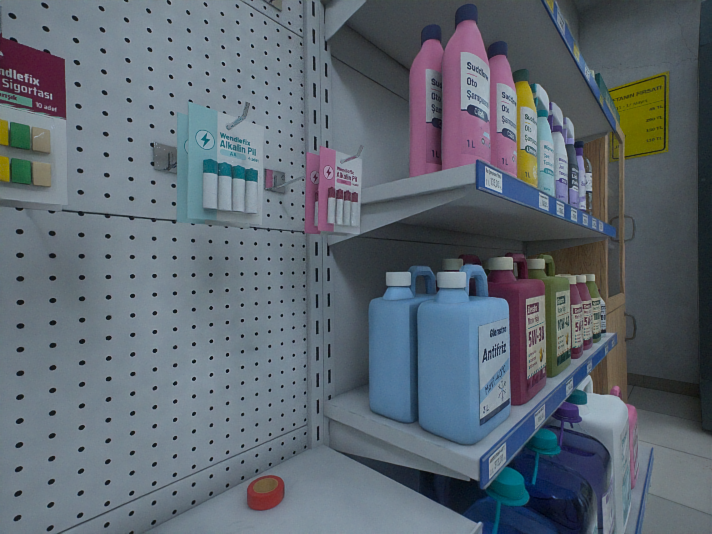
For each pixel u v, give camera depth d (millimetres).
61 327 405
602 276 1410
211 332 529
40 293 393
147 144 470
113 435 441
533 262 845
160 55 483
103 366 433
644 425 1780
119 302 445
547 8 697
